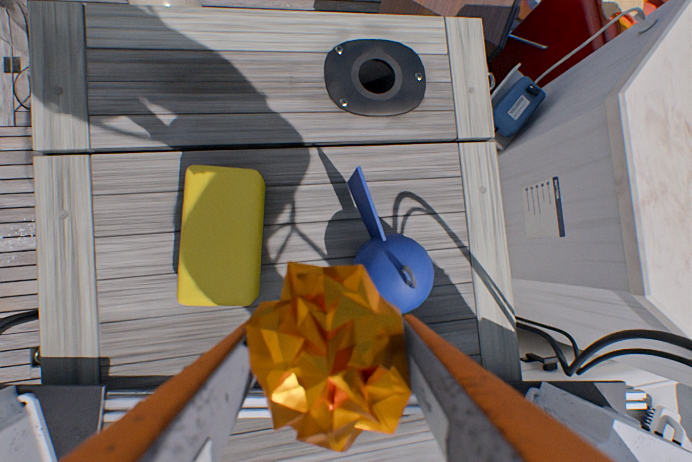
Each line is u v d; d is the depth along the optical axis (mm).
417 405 306
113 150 302
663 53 458
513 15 891
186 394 51
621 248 463
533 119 703
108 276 287
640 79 448
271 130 320
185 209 260
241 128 315
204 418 53
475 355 339
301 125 325
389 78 350
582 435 254
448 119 352
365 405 67
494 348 342
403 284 251
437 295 336
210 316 299
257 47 322
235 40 319
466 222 348
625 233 451
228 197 265
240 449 295
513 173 680
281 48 326
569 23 915
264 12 326
